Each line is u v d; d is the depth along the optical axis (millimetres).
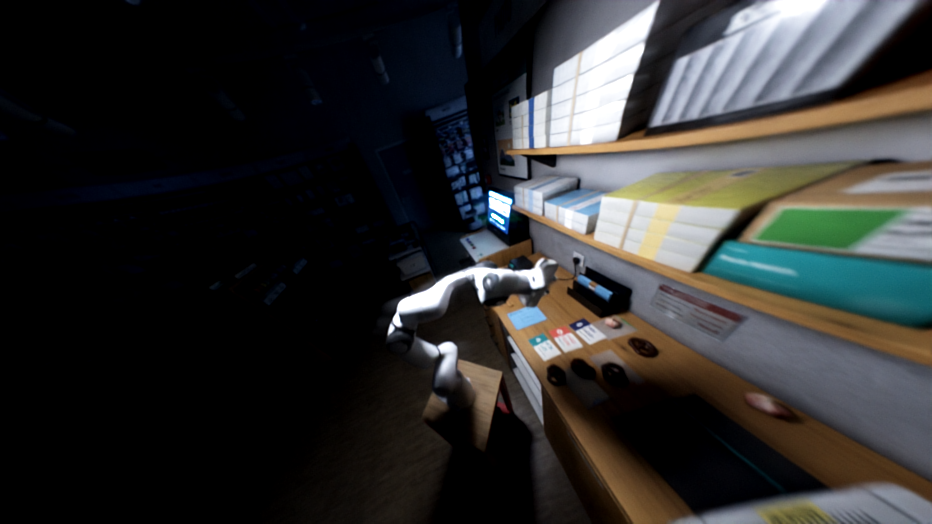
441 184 4765
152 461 2311
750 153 599
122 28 3008
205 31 3114
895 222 401
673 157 715
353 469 1644
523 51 1128
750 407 747
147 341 2842
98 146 3498
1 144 3431
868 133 505
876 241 415
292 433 2026
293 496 1657
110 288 2799
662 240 609
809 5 383
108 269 4218
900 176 433
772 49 406
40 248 3882
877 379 607
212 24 3047
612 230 733
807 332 639
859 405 647
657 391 809
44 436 2179
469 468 1440
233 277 1901
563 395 863
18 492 2065
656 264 639
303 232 4512
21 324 2416
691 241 557
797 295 483
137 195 3743
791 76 398
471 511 1306
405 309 695
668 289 863
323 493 1603
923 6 339
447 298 721
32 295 4268
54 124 2101
